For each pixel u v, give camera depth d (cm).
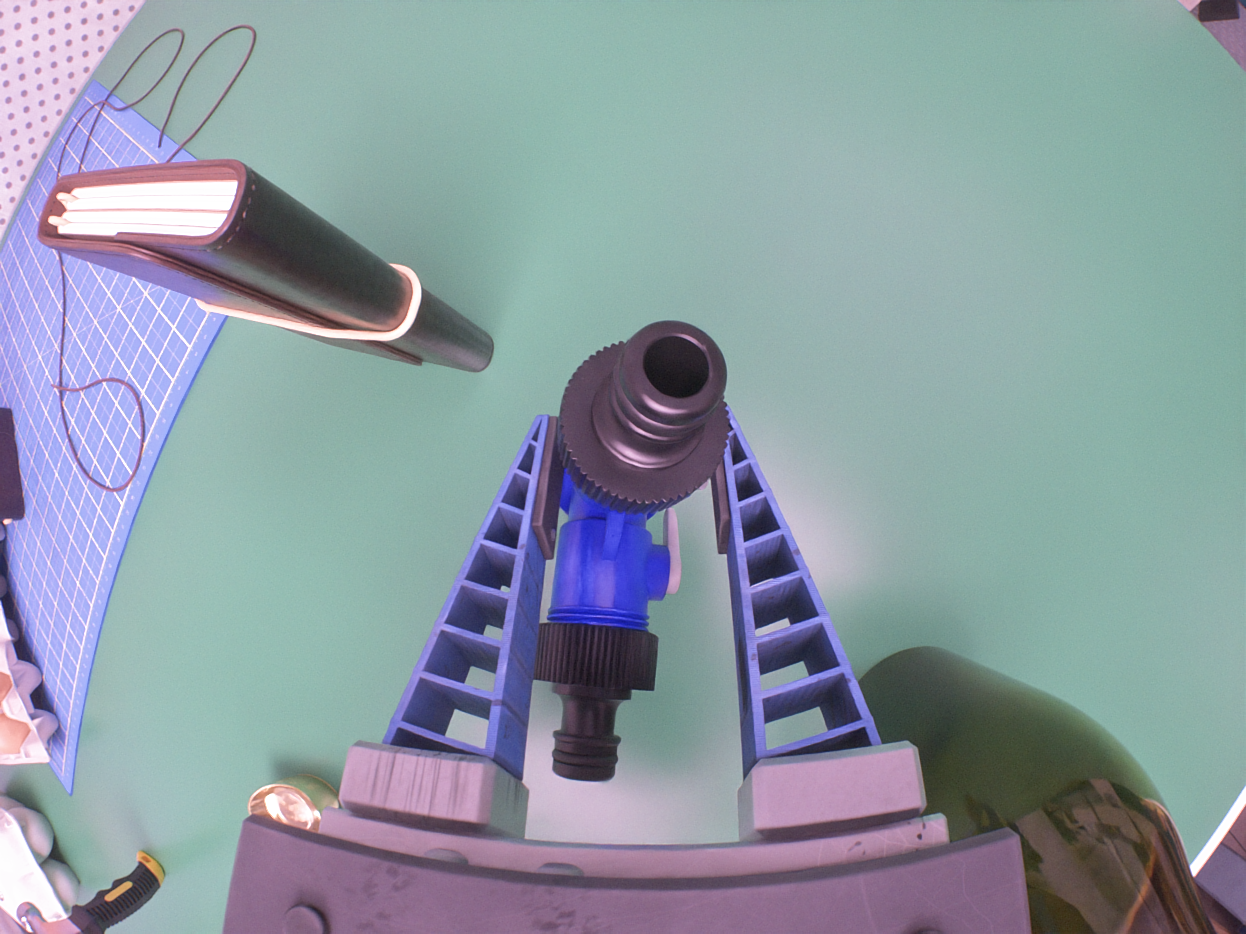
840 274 23.9
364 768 7.1
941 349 23.3
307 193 27.5
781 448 24.1
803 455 24.0
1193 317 21.0
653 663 12.9
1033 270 22.6
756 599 9.4
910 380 23.4
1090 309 22.1
